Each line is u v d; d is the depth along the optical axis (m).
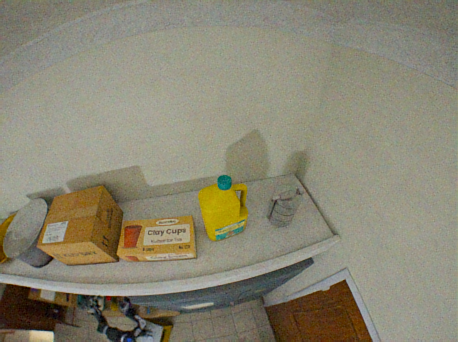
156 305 0.691
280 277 0.735
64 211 0.475
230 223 0.576
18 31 0.105
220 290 0.647
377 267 0.421
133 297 0.584
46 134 0.416
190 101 0.535
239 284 0.667
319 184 0.747
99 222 0.495
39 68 0.258
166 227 0.595
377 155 0.418
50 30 0.180
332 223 0.678
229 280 0.552
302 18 0.359
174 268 0.561
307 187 0.851
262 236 0.667
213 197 0.500
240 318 1.895
